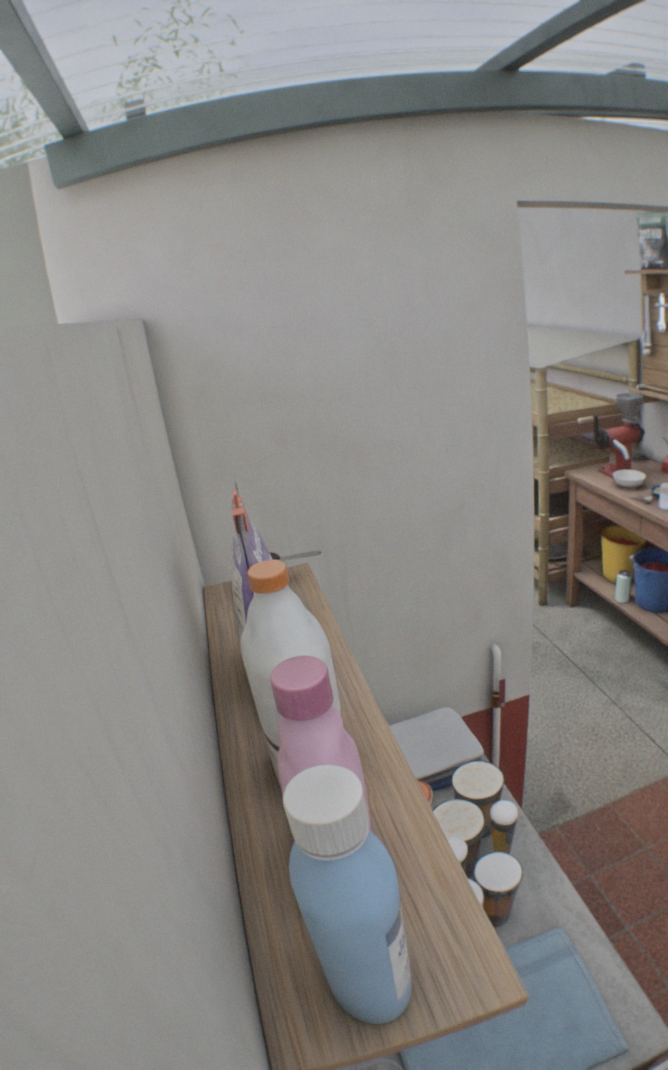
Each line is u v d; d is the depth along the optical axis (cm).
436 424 125.0
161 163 91.2
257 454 117.9
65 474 30.8
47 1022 12.0
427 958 44.0
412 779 64.1
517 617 151.6
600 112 120.3
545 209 342.1
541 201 111.2
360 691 80.2
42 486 26.2
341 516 127.9
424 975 42.6
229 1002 33.1
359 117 90.3
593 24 67.6
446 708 145.6
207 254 100.2
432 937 45.9
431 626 145.4
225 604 108.4
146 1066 16.6
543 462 312.0
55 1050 11.6
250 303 105.9
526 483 136.4
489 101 93.3
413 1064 73.5
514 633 153.5
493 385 124.6
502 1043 74.4
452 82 90.4
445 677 153.2
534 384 405.7
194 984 27.2
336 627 96.1
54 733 20.5
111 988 17.0
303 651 55.0
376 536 131.8
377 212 104.3
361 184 101.4
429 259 110.4
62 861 17.4
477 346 120.2
